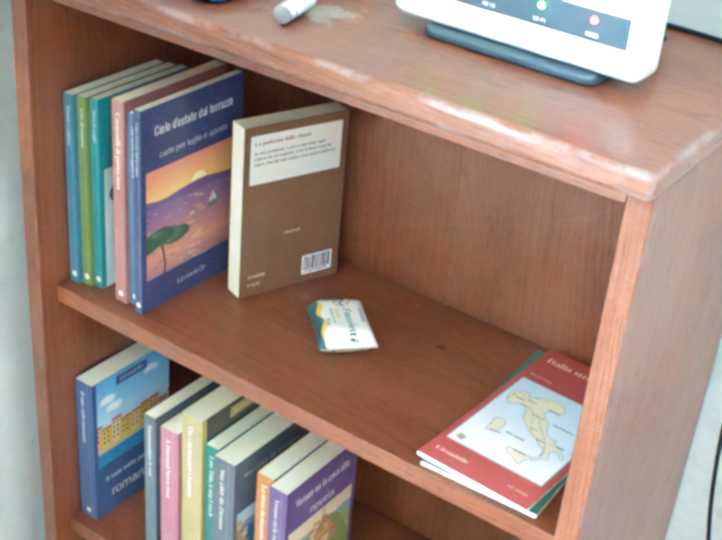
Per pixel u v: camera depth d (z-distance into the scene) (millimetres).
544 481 985
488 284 1179
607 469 901
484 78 833
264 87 1248
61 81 1098
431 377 1110
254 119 1125
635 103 819
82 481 1327
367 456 1028
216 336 1137
